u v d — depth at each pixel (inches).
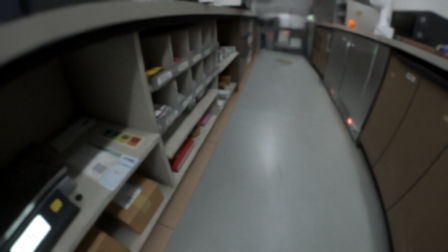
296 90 68.56
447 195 7.67
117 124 22.84
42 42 5.32
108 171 15.72
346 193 27.89
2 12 3.25
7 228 6.02
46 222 8.69
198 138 39.14
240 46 57.98
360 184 28.86
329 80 64.89
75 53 17.79
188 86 27.29
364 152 35.85
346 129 45.19
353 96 42.00
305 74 86.64
